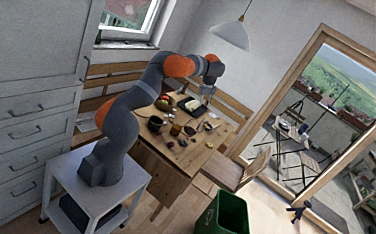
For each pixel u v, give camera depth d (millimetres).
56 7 747
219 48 2724
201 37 2795
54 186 1448
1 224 1186
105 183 1131
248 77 2652
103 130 996
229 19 2568
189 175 1398
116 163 1115
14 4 629
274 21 2344
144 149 1486
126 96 1031
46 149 1153
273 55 2448
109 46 1860
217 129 2097
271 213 2571
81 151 1256
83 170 1084
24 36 715
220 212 1910
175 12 2375
